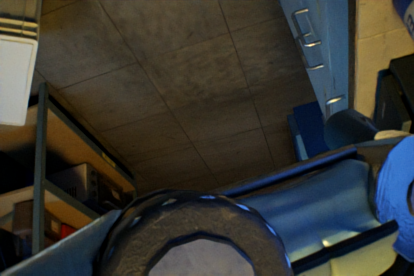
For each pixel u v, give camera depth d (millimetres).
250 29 1756
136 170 2630
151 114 2158
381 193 55
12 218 1770
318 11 776
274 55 1918
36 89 1855
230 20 1696
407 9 413
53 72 1784
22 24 1085
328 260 52
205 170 2774
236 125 2371
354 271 53
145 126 2240
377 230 54
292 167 62
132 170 2623
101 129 2200
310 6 848
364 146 65
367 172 58
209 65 1911
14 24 1078
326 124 137
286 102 2254
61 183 2182
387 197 55
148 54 1789
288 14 1284
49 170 2231
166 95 2046
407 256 55
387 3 446
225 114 2262
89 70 1812
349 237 54
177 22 1663
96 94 1955
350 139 125
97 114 2086
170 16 1630
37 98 1908
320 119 2224
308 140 2187
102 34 1652
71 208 1766
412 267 70
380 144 61
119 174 2385
